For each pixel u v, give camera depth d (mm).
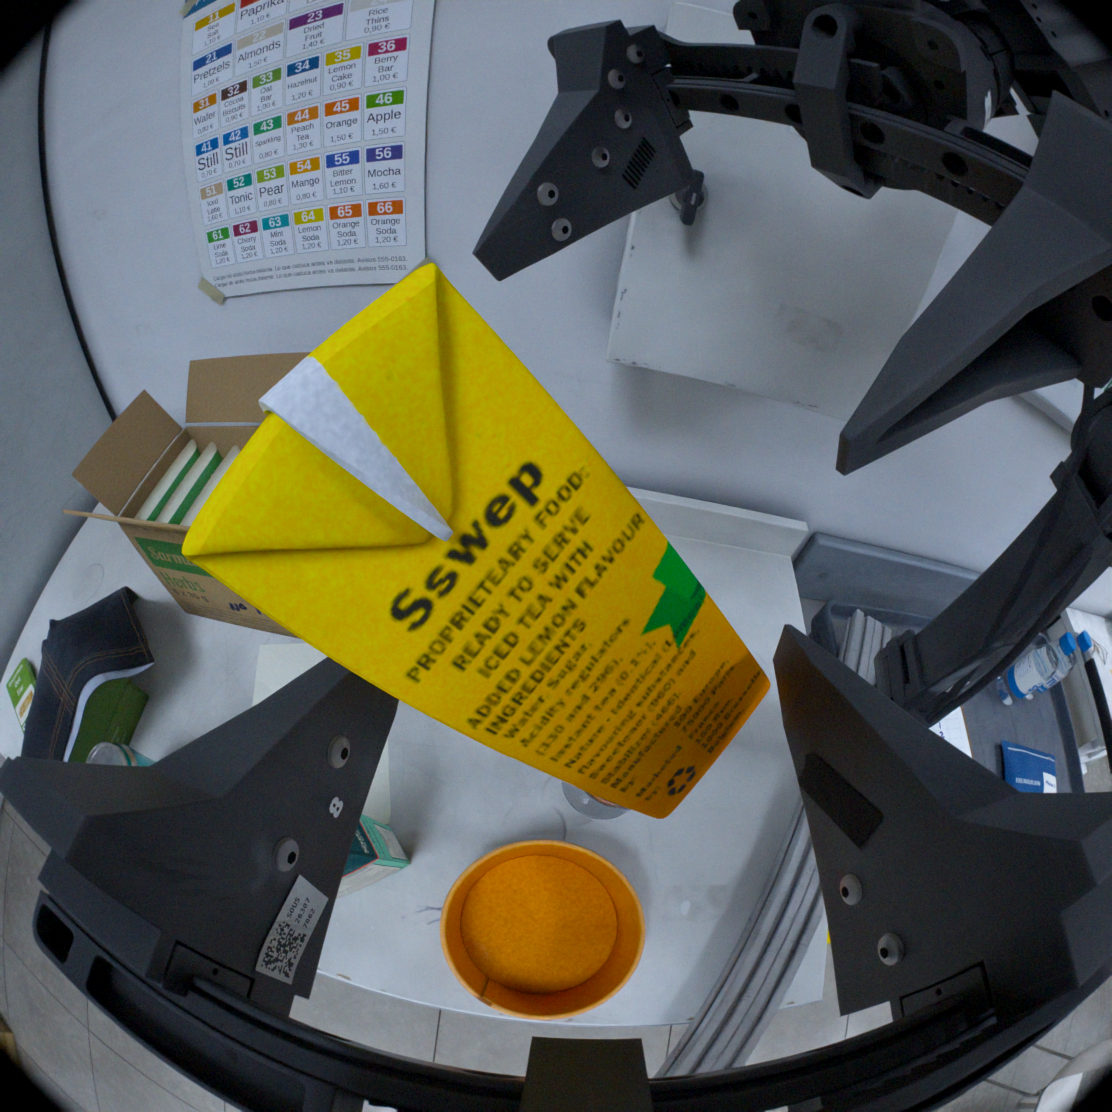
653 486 577
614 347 351
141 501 340
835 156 65
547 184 83
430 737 406
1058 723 496
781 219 246
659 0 162
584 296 399
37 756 205
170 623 423
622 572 66
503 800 379
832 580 641
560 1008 234
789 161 210
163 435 368
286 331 438
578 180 88
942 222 204
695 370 357
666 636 74
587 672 68
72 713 232
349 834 72
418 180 309
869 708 63
